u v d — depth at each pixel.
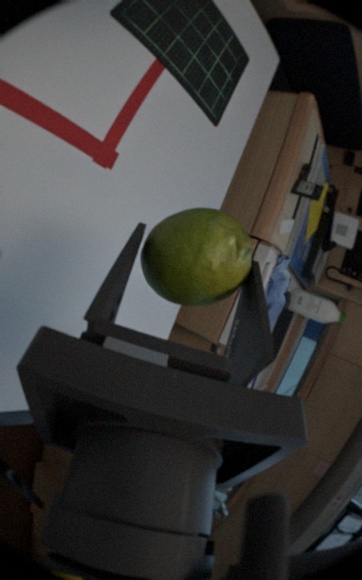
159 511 0.063
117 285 0.122
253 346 0.121
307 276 1.044
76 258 0.335
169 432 0.084
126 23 0.222
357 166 1.333
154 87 0.314
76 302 0.359
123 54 0.251
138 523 0.058
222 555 1.180
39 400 0.085
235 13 0.342
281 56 0.846
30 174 0.243
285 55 0.822
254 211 0.651
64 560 0.050
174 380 0.088
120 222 0.372
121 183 0.347
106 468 0.072
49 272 0.309
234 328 0.156
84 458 0.078
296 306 0.944
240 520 1.207
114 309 0.136
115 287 0.118
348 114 0.997
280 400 0.093
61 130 0.248
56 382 0.075
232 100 0.457
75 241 0.325
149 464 0.074
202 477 0.080
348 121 1.048
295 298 0.952
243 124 0.518
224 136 0.483
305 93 0.615
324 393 1.175
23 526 1.405
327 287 1.243
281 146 0.639
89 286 0.368
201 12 0.288
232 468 0.117
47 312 0.325
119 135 0.311
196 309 0.680
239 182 0.682
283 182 0.624
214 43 0.347
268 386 1.224
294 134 0.619
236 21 0.357
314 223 0.954
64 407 0.112
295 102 0.631
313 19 0.566
